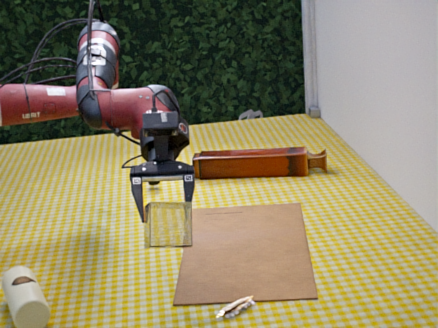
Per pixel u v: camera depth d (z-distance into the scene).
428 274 1.464
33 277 1.462
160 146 1.343
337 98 2.403
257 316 1.359
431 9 1.543
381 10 1.866
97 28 1.758
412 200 1.789
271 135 2.497
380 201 1.853
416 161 1.732
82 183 2.164
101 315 1.406
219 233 1.727
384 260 1.538
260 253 1.606
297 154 2.053
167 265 1.593
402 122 1.800
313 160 2.071
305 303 1.391
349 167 2.120
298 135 2.473
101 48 1.657
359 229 1.699
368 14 1.977
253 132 2.550
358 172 2.074
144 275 1.555
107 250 1.693
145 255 1.651
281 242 1.653
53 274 1.593
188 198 1.321
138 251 1.674
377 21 1.908
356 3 2.076
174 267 1.581
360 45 2.082
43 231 1.832
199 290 1.464
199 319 1.364
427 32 1.579
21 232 1.836
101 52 1.638
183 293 1.457
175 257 1.629
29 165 2.377
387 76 1.875
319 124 2.584
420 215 1.744
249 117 4.007
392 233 1.664
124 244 1.718
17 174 2.295
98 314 1.411
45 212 1.958
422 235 1.641
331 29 2.384
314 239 1.665
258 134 2.521
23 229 1.854
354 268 1.513
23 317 1.343
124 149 2.470
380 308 1.353
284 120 2.671
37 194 2.101
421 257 1.538
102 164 2.327
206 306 1.409
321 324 1.315
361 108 2.140
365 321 1.314
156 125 1.283
